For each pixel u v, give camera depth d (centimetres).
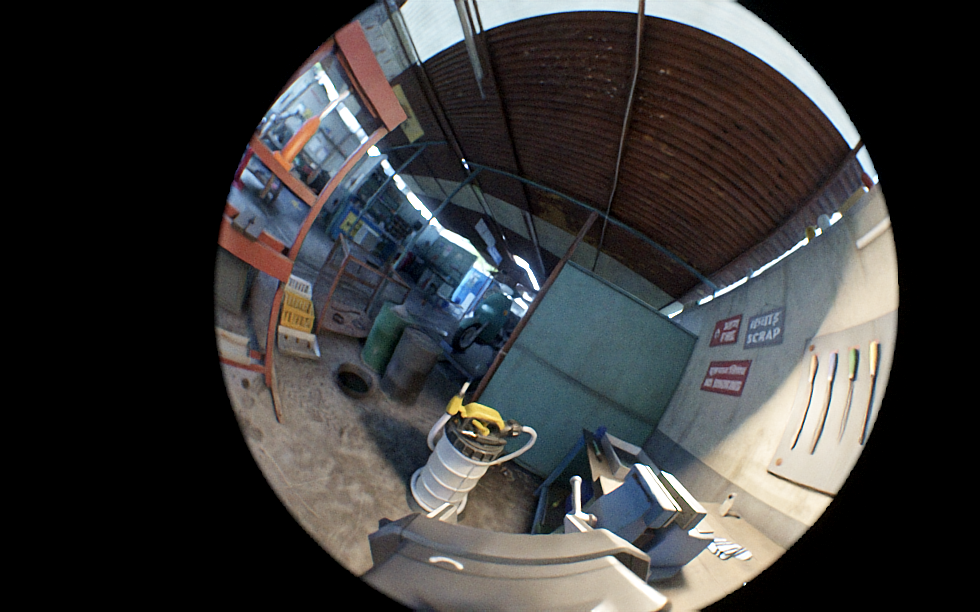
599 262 286.1
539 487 97.4
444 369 192.1
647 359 136.6
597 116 95.1
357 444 43.5
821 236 27.5
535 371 140.5
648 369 134.2
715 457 49.9
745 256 99.9
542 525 53.7
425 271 587.7
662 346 138.4
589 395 132.2
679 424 95.0
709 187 88.4
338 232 209.1
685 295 197.6
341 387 61.2
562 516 66.2
